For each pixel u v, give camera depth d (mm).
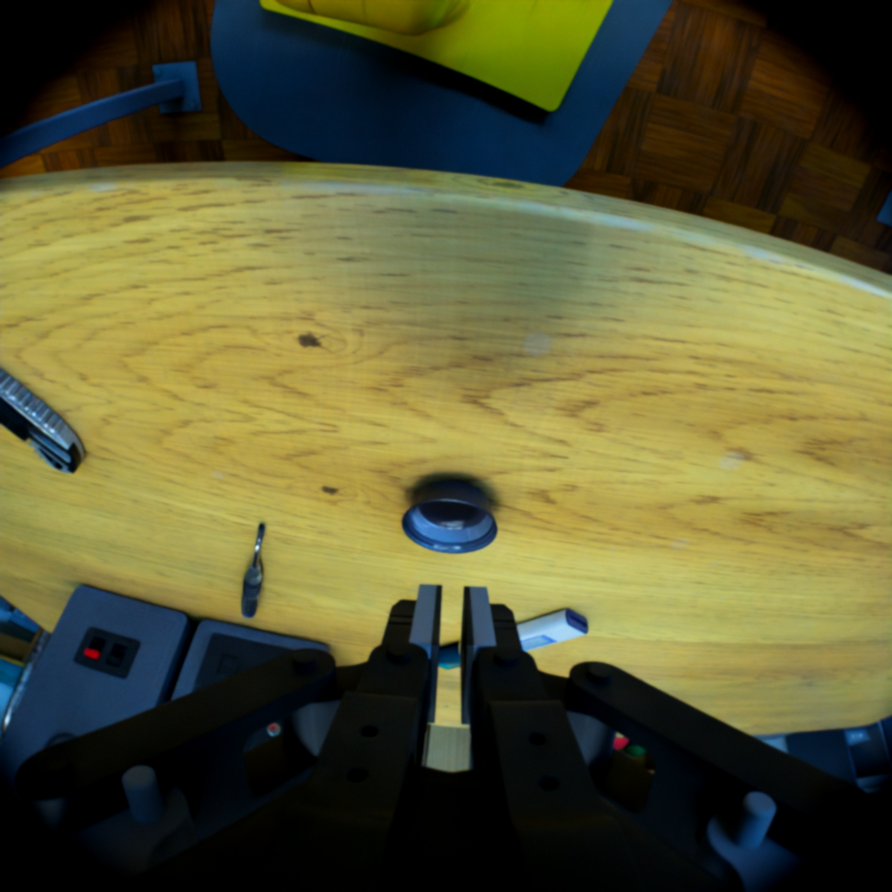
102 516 316
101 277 170
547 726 66
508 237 149
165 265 165
